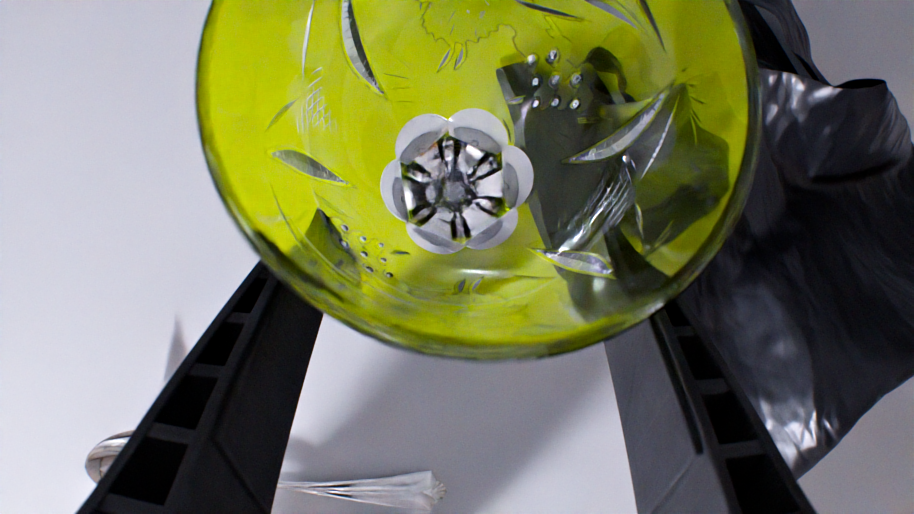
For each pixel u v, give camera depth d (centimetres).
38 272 23.4
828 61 25.9
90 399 23.6
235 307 7.0
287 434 7.5
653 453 6.4
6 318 23.3
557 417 25.0
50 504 23.4
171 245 23.9
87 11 23.5
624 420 7.8
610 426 25.1
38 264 23.4
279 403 7.2
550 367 24.9
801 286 21.8
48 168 23.4
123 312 23.8
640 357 7.3
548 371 24.9
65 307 23.5
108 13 23.6
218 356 6.6
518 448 24.9
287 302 7.7
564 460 25.0
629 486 25.2
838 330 19.8
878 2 26.1
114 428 23.7
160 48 23.8
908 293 20.0
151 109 23.8
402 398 24.6
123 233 23.7
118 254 23.7
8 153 23.3
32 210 23.4
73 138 23.5
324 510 24.4
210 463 5.0
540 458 24.9
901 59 26.2
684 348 6.8
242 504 5.8
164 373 23.9
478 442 24.8
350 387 24.4
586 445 25.0
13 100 23.3
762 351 22.8
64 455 23.5
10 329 23.3
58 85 23.4
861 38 26.0
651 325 7.0
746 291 24.1
